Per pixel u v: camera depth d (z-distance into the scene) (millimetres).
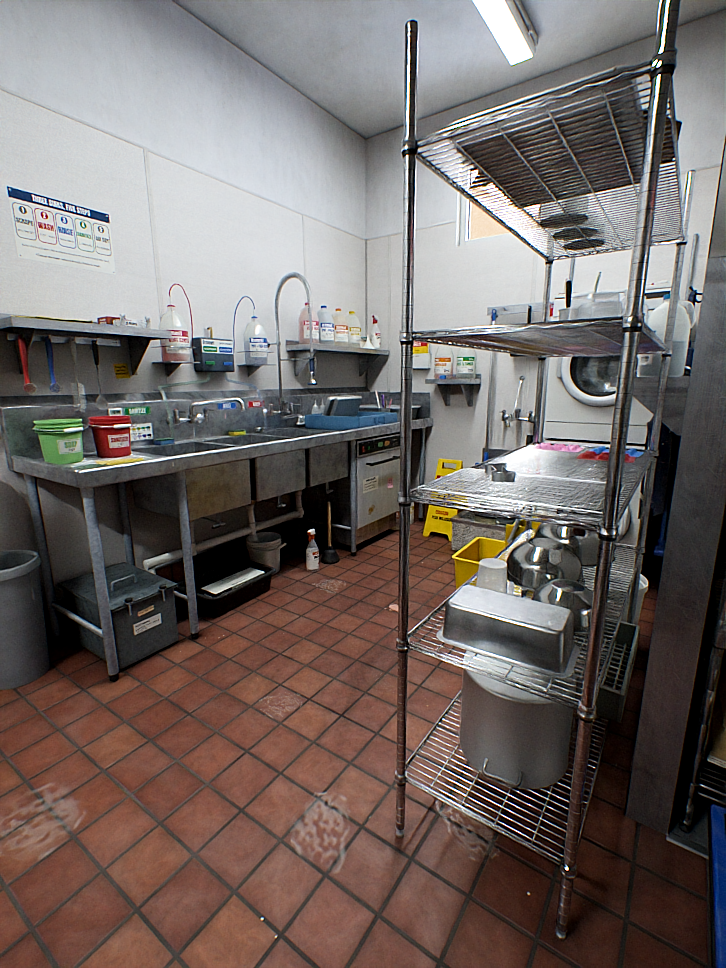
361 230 3975
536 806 1385
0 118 1933
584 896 1143
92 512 1807
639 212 724
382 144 3790
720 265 1006
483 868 1210
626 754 1574
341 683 1953
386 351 4050
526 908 1118
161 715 1773
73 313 2245
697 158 2706
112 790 1449
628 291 754
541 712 1163
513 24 2487
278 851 1258
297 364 3497
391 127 3683
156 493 2317
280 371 3243
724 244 997
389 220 3880
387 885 1171
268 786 1459
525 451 1746
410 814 1362
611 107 794
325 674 2013
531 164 1010
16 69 1955
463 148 938
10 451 2062
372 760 1556
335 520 3443
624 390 778
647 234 723
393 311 4016
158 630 2161
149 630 2122
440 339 1095
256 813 1368
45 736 1672
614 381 1788
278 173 3164
